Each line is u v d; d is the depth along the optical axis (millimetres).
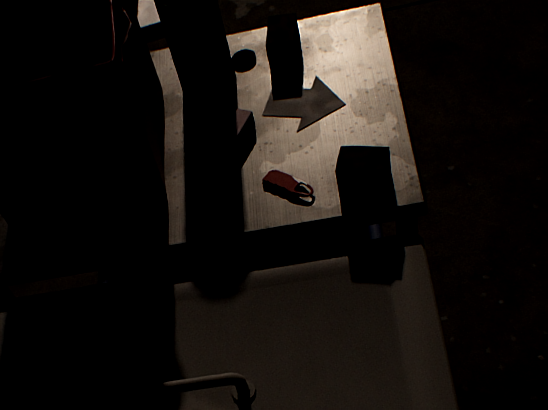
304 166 1353
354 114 1390
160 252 1335
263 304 1270
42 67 1456
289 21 1473
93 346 1300
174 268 2037
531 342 2053
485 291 2158
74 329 1326
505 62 2571
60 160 1287
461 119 2488
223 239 1314
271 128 1416
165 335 1280
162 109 1487
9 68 1454
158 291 1324
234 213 1333
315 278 1274
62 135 1246
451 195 2346
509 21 2662
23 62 1446
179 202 1373
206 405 1199
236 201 1346
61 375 1284
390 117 1368
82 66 1460
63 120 1223
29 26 1390
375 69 1435
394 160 1317
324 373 1183
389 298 1225
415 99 2573
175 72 1549
